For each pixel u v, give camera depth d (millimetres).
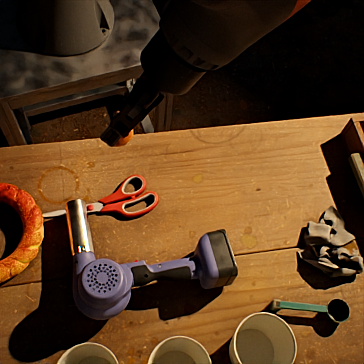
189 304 796
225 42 513
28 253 782
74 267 760
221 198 882
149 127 1761
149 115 1946
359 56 2166
